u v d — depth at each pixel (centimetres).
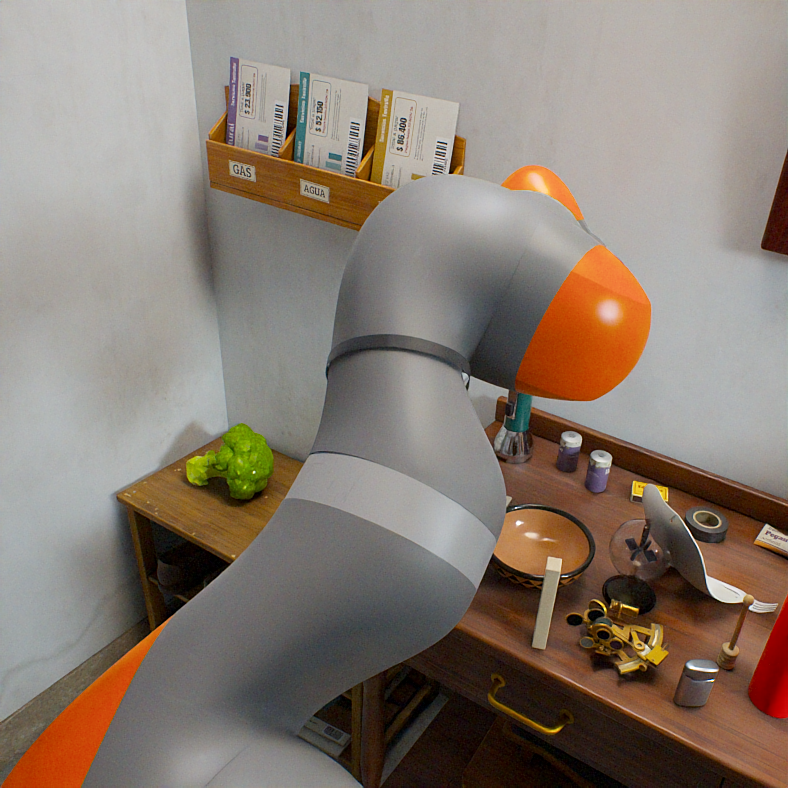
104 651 167.2
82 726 39.6
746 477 116.4
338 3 117.2
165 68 133.0
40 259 125.2
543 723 95.2
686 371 113.9
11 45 110.5
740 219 100.8
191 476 155.1
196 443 171.2
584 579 100.8
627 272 55.0
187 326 157.3
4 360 125.7
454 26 109.4
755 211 99.4
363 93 120.4
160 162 138.5
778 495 114.9
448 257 50.0
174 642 41.3
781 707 83.6
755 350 107.3
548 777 126.7
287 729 45.0
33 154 118.5
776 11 88.9
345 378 48.1
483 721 150.9
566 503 114.6
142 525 157.6
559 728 90.4
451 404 47.3
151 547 162.0
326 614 41.3
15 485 135.4
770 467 113.7
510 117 111.0
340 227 135.9
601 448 124.2
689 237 105.2
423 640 45.1
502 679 95.2
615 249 111.4
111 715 39.4
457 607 45.4
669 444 120.7
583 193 110.3
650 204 106.0
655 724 82.5
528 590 98.1
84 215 129.2
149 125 134.1
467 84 112.2
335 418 47.2
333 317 146.2
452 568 44.1
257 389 167.1
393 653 44.8
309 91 125.2
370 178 125.3
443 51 111.9
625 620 95.2
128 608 170.4
